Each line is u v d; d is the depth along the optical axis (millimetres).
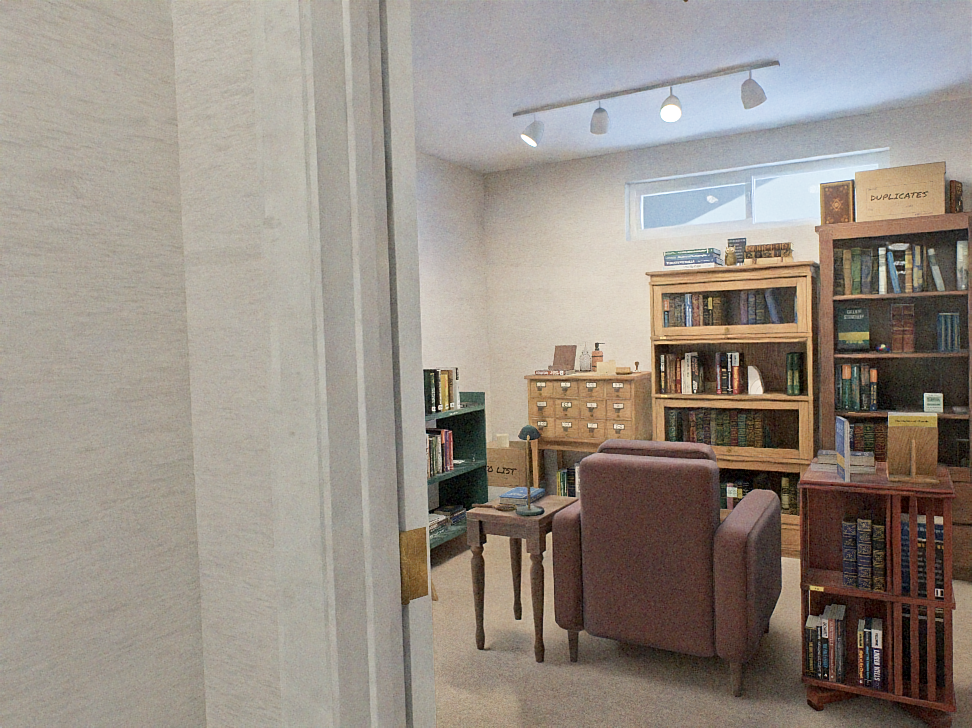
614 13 2645
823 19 2758
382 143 880
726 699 2551
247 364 849
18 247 727
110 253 811
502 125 4043
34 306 740
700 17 2704
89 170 791
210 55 854
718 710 2480
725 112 3934
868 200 3726
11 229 721
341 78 817
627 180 4731
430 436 4085
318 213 784
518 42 2883
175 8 879
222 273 862
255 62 799
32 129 740
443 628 3243
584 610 2798
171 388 877
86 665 783
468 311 5065
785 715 2435
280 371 807
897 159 3977
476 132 4169
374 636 841
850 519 2426
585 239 4895
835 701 2464
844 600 2540
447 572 3996
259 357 838
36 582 739
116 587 814
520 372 5188
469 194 5091
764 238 4335
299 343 793
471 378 5091
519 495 3121
